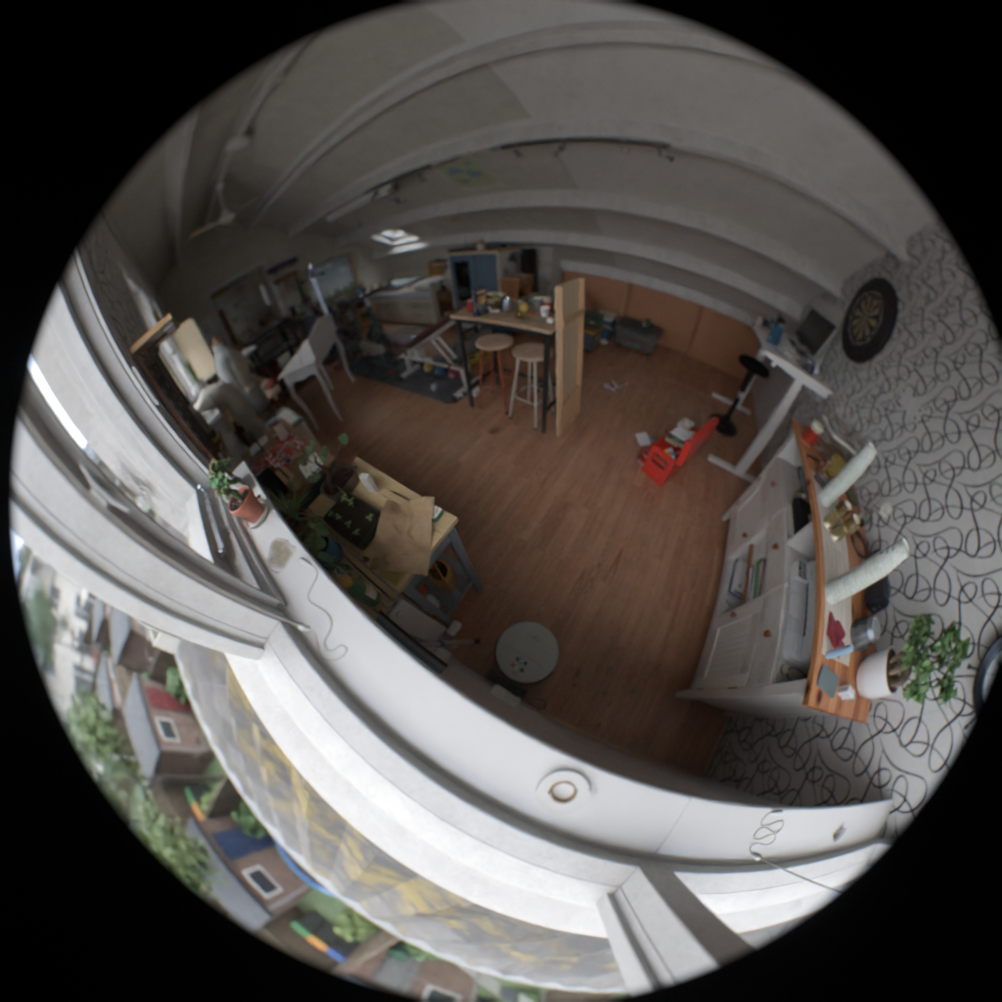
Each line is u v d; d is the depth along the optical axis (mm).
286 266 2484
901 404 429
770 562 949
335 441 2392
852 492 738
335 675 342
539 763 280
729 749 842
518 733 308
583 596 1541
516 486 2007
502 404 2574
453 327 3872
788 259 985
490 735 306
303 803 416
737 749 790
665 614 1444
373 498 983
